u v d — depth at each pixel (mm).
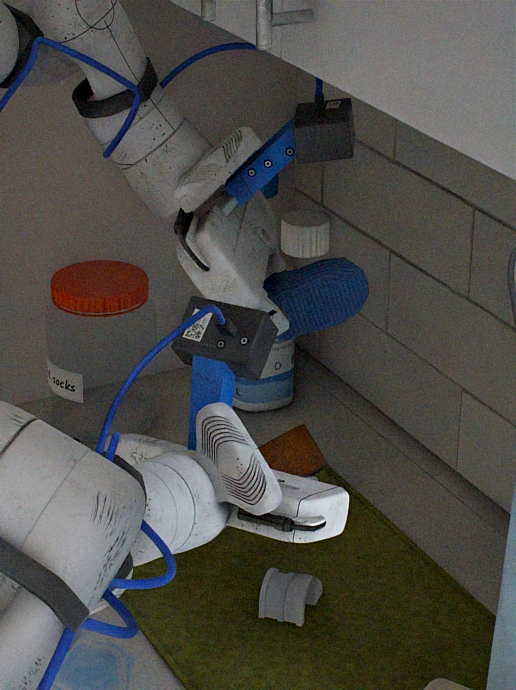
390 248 1800
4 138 1771
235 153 1312
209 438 1203
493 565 1607
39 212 1826
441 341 1742
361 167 1820
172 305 1960
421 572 1588
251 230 1392
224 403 1214
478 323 1671
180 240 1287
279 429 1855
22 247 1834
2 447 741
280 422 1870
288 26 1214
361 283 1388
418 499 1719
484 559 1617
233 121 1899
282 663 1454
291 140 1334
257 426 1861
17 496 731
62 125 1798
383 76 1108
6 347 1875
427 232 1723
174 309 1963
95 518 736
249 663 1454
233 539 1638
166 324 1966
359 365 1917
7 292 1847
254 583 1569
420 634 1496
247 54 1872
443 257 1705
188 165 1333
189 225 1313
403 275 1785
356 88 1143
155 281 1935
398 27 1079
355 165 1831
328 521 1242
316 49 1183
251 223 1403
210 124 1886
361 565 1598
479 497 1724
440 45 1039
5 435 746
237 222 1380
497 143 1005
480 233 1635
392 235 1789
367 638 1489
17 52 1261
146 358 1167
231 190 1359
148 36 1804
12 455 740
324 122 1308
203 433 1204
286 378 1883
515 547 653
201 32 1833
